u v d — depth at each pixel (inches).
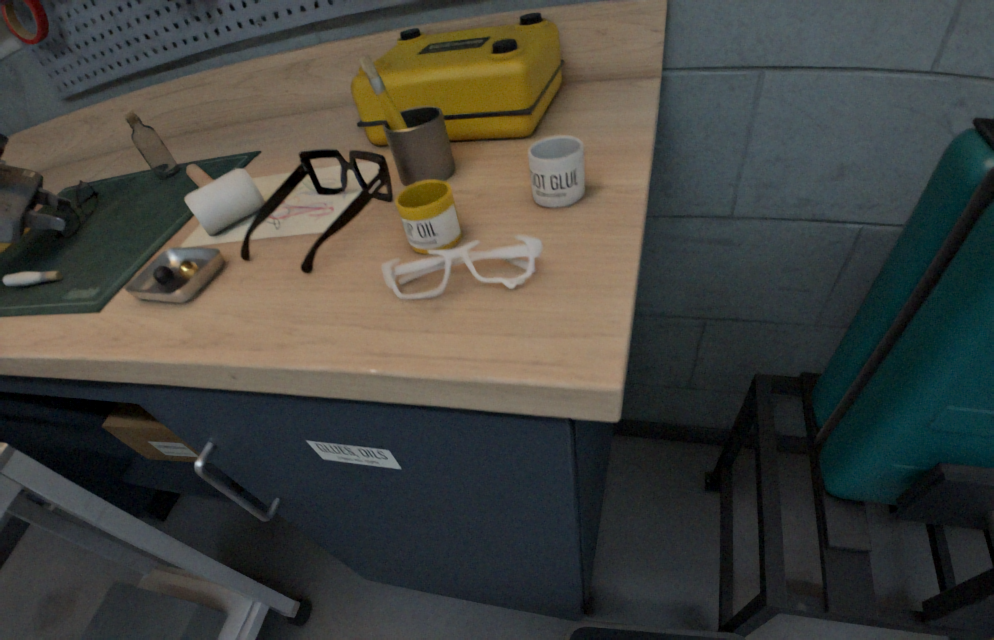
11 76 29.00
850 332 25.47
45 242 24.89
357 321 15.27
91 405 45.86
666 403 47.62
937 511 22.49
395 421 17.09
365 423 17.71
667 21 21.73
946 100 21.19
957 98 20.95
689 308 37.00
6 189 21.04
